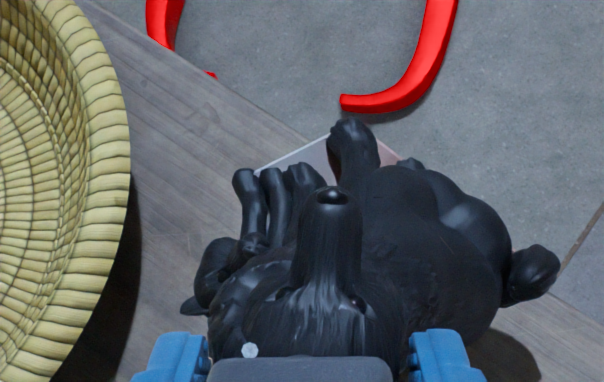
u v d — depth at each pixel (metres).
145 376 0.185
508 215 1.128
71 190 0.387
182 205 0.402
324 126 1.196
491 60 1.198
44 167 0.407
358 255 0.201
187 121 0.415
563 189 1.130
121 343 0.385
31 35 0.400
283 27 1.251
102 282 0.347
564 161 1.142
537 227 1.119
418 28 1.226
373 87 1.206
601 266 1.093
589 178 1.131
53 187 0.404
